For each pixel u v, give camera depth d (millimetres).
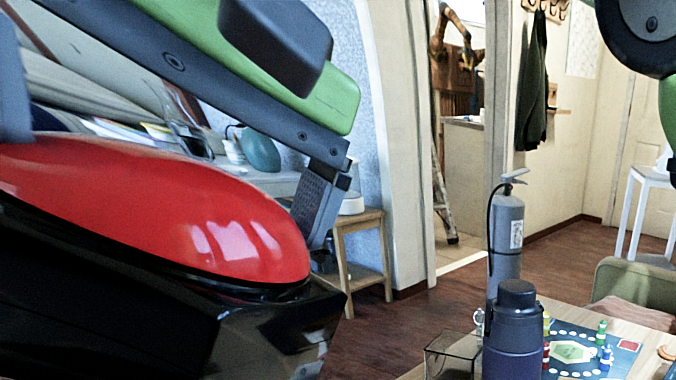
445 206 3485
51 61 2512
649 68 222
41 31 2672
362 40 2059
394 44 2114
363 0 1975
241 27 195
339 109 287
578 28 3587
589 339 949
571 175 4323
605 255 3949
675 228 3004
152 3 239
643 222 4646
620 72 4123
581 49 3729
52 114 2365
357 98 292
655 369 888
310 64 200
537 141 3206
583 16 3607
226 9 192
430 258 2790
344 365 2059
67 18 234
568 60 3594
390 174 2308
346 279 2308
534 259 3612
